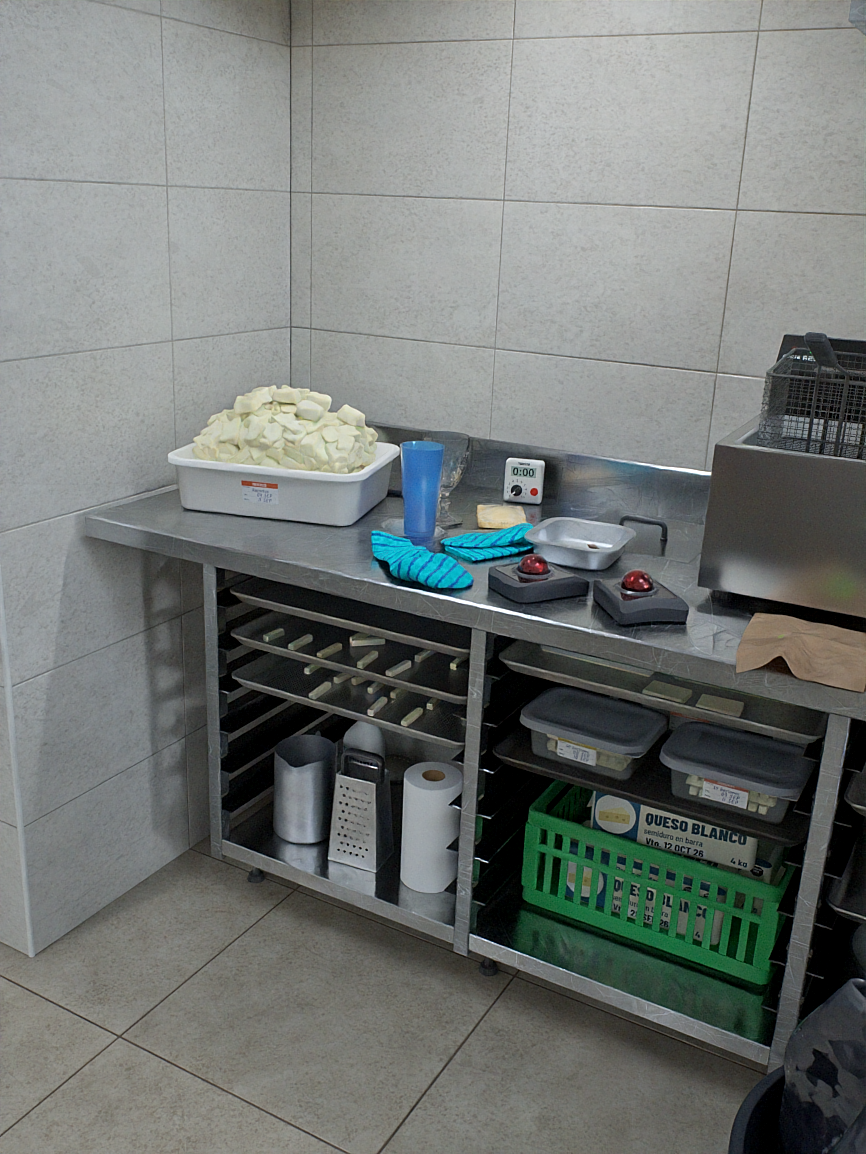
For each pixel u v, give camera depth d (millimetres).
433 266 2248
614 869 1949
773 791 1691
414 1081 1870
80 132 1853
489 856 1937
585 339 2130
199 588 2356
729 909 1857
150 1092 1824
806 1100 1175
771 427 1735
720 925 1933
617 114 1990
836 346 1830
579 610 1618
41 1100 1800
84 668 2103
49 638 2011
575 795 2324
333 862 2177
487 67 2085
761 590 1635
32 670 1990
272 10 2208
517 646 1888
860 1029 1113
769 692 1439
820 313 1909
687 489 2086
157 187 2029
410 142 2202
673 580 1767
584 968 1904
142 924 2241
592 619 1584
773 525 1602
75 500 2001
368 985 2094
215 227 2185
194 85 2061
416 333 2308
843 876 1748
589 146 2029
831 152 1835
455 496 2218
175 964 2129
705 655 1473
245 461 2005
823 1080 1151
